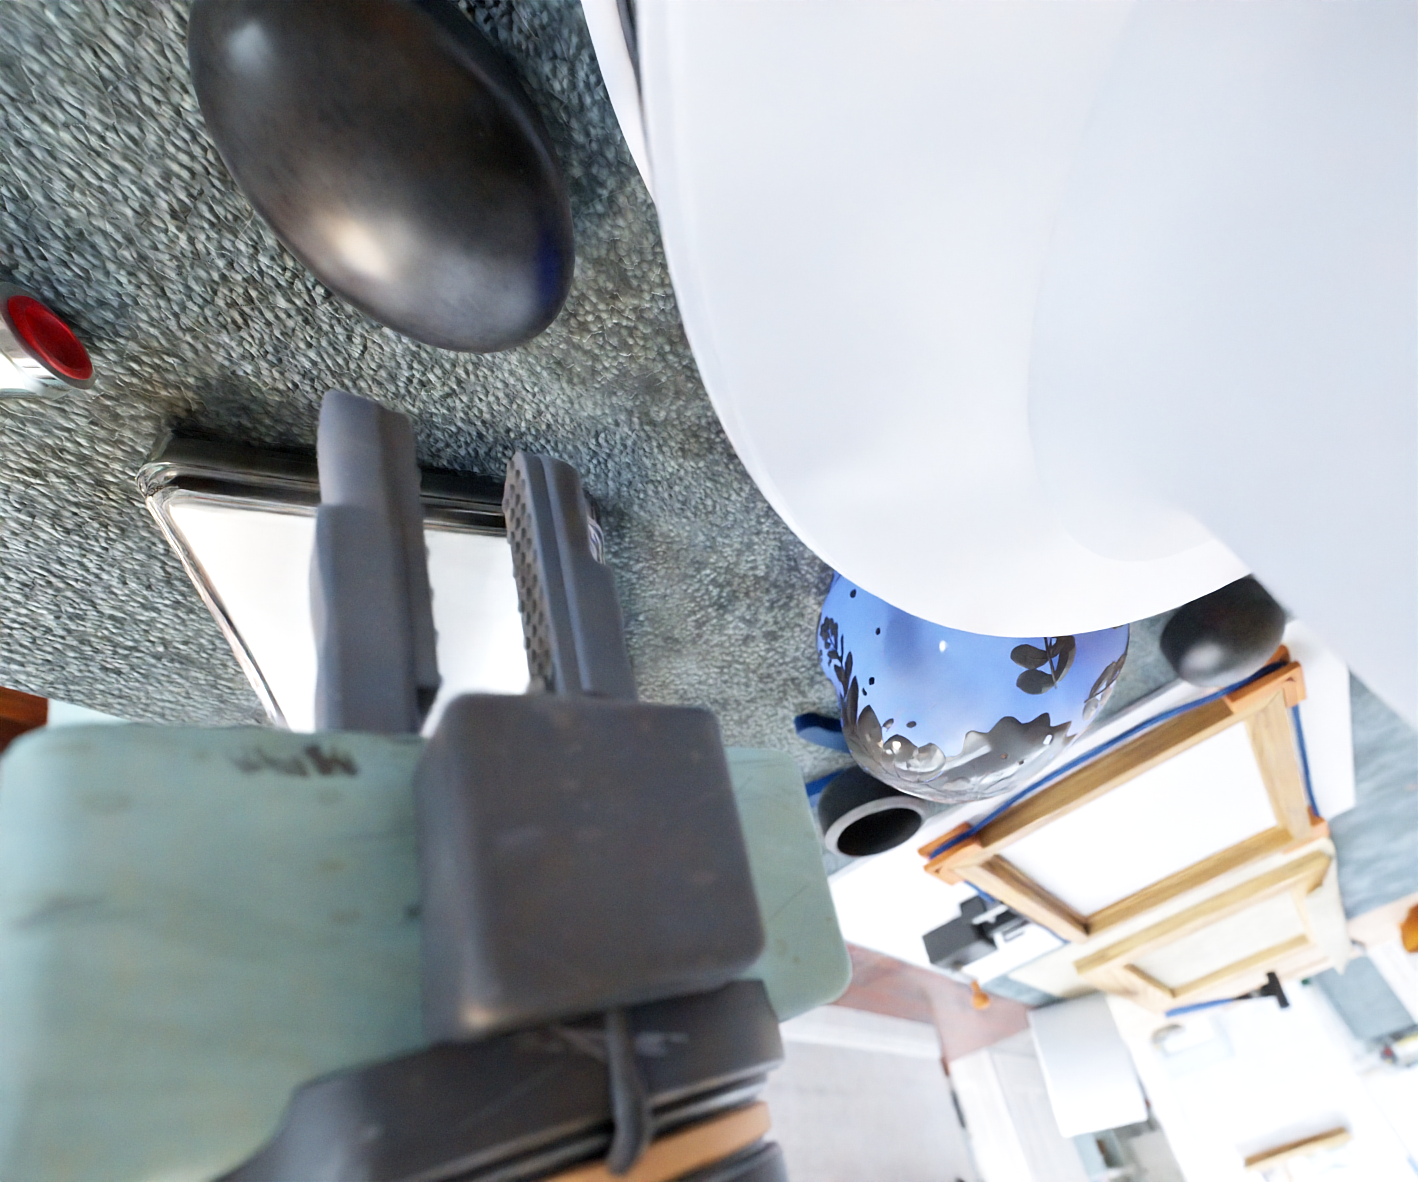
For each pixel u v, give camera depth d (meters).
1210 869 0.698
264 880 0.079
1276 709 0.462
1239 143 0.082
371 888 0.084
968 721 0.233
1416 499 0.068
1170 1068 4.393
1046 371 0.106
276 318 0.198
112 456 0.214
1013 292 0.099
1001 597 0.156
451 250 0.165
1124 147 0.087
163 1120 0.069
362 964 0.080
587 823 0.080
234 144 0.154
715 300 0.101
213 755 0.081
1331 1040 3.969
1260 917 0.949
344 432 0.125
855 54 0.083
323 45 0.146
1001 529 0.135
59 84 0.167
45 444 0.209
